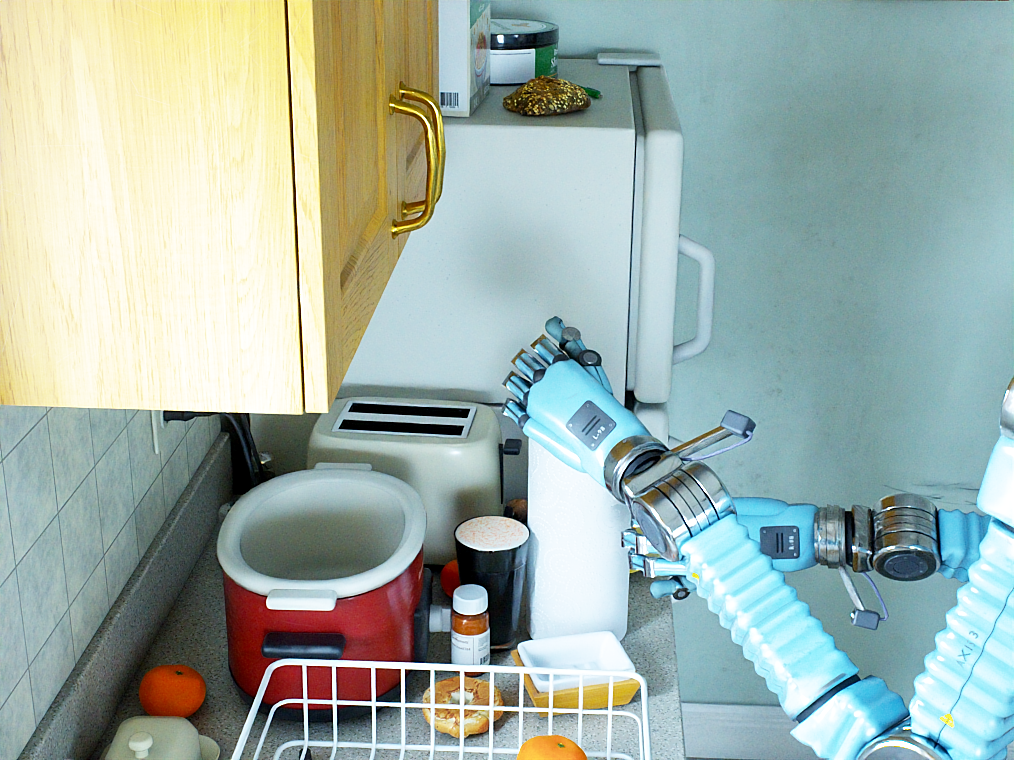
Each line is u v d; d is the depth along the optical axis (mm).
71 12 1005
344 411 1877
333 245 1104
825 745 1111
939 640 1039
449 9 1859
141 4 1000
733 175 2530
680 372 2666
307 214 1049
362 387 1999
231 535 1557
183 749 1405
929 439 2687
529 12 2449
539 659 1604
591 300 1937
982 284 2577
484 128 1862
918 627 2829
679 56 2462
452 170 1883
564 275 1926
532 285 1934
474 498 1806
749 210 2551
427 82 1710
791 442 2704
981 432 2677
